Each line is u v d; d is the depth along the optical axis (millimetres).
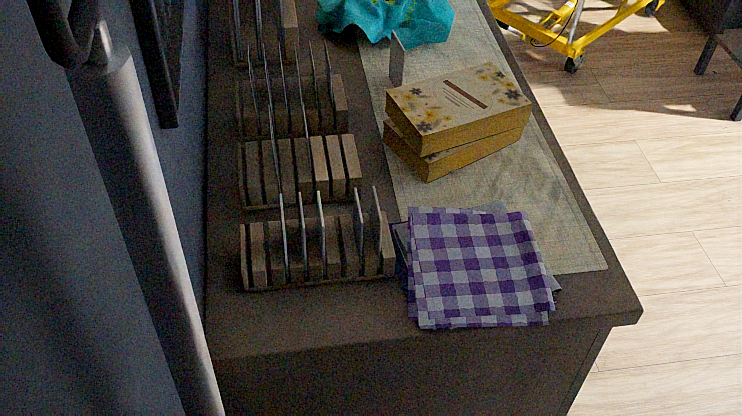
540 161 993
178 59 658
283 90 1015
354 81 1111
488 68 1007
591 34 2609
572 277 850
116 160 238
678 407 1719
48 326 287
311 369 810
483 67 1008
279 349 767
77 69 214
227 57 1144
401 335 784
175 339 322
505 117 947
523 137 1027
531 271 830
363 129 1030
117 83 218
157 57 564
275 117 979
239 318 793
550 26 2742
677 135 2446
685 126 2482
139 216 260
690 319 1903
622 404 1720
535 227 904
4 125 259
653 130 2461
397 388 877
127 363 417
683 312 1919
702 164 2345
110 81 216
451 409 946
